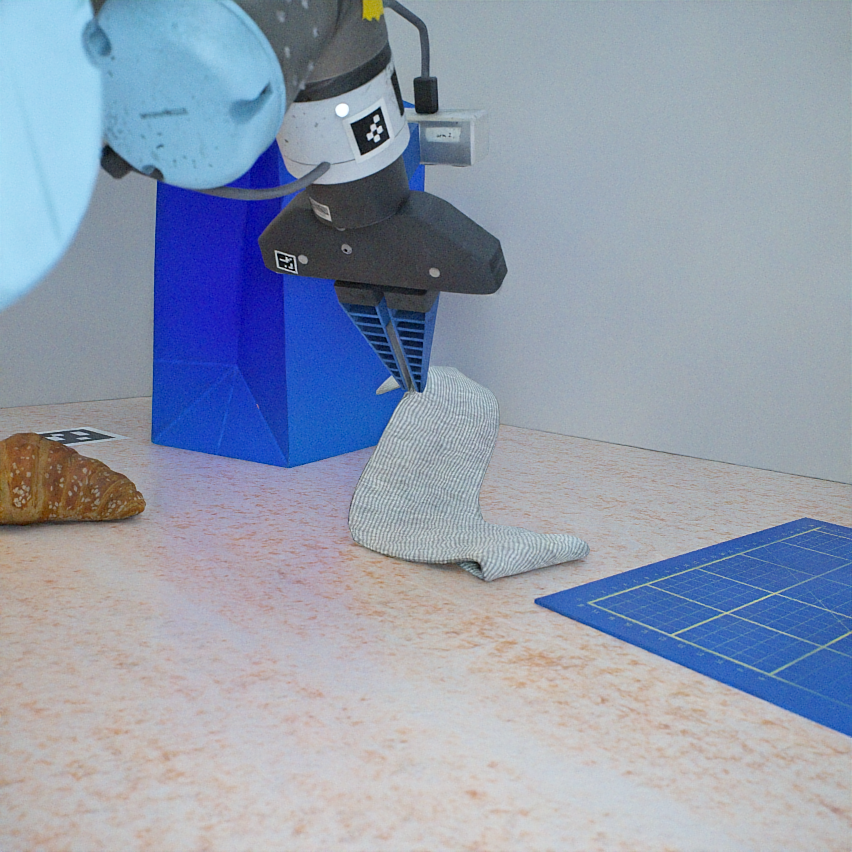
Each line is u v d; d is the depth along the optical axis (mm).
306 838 251
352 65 356
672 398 873
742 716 334
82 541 516
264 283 744
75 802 263
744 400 823
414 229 420
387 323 494
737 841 258
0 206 141
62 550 498
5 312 977
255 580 462
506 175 983
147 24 243
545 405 978
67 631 387
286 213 448
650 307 879
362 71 361
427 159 458
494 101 984
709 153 823
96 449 783
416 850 247
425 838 253
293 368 733
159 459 752
